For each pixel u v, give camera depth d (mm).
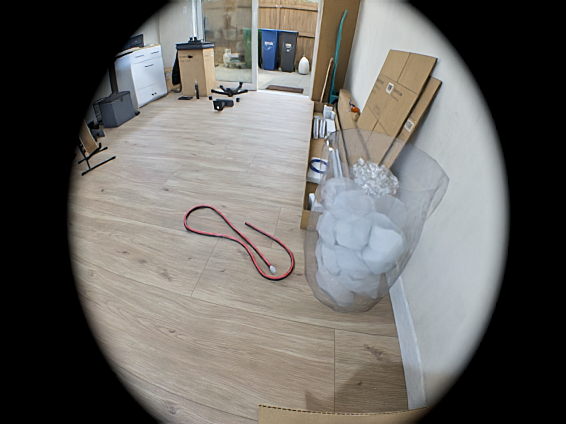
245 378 600
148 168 1421
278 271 898
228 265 898
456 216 531
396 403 562
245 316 745
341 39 2573
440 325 525
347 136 1667
